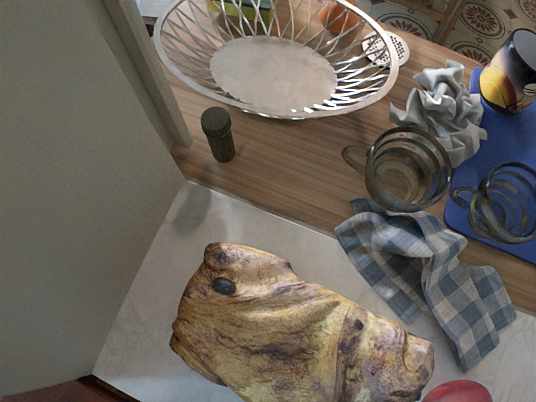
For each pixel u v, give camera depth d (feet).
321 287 0.842
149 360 1.165
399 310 1.220
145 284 1.248
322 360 0.742
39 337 0.773
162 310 1.220
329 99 1.459
